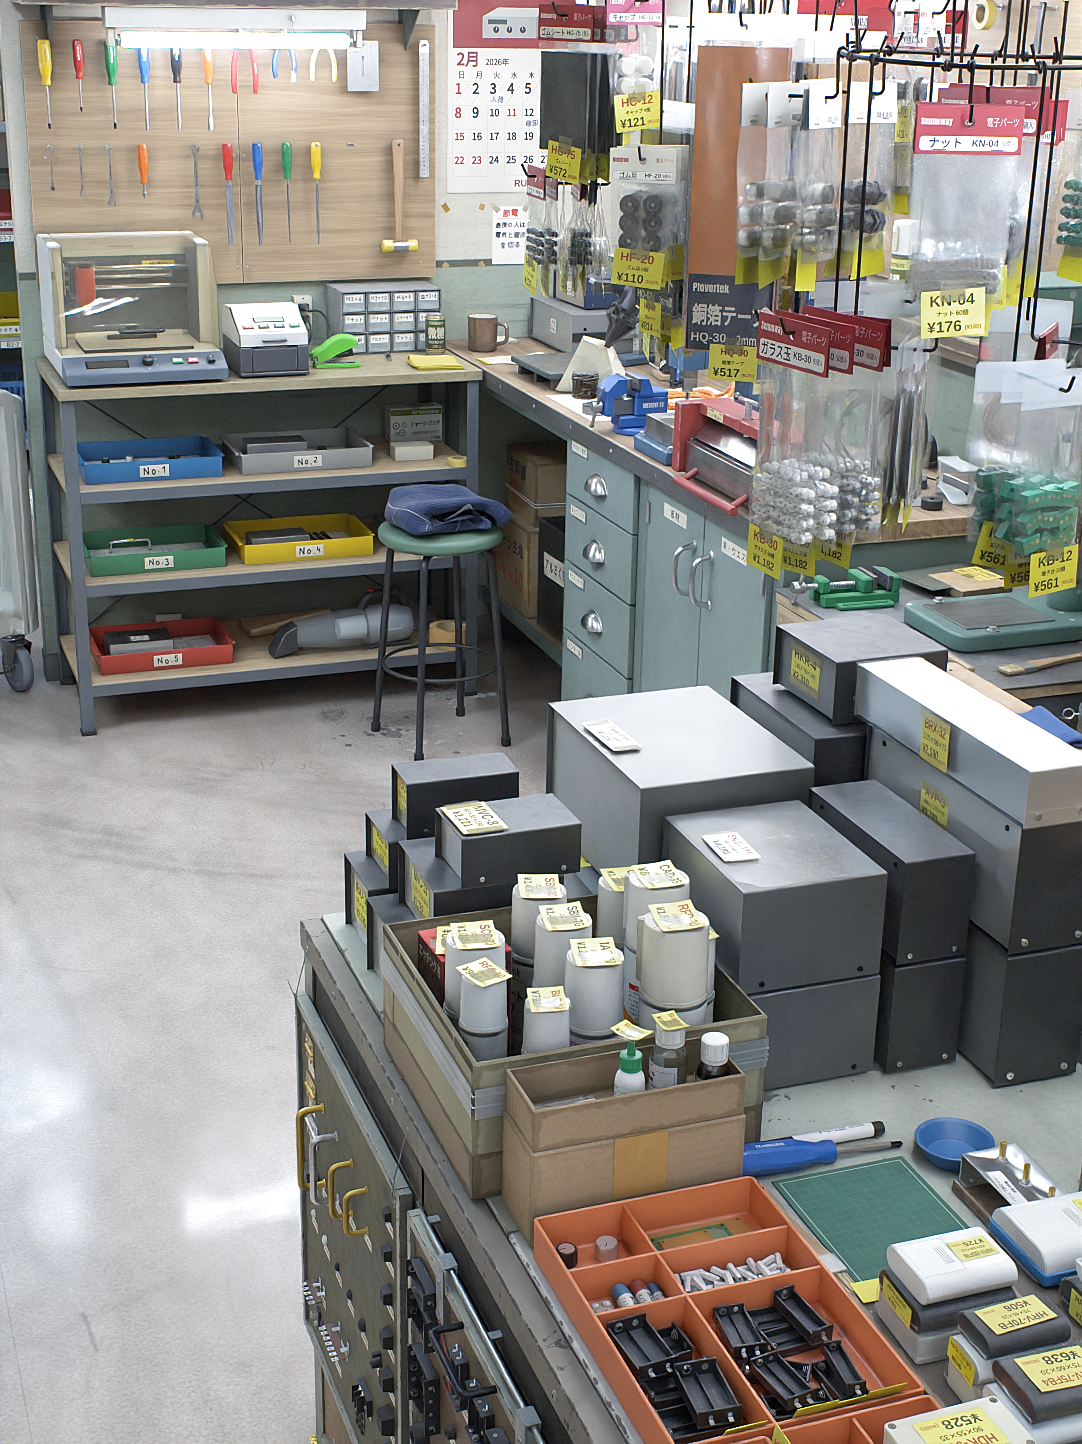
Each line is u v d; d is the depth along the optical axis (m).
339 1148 2.190
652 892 1.905
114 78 4.780
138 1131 3.248
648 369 4.991
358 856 2.254
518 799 2.093
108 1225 3.004
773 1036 1.941
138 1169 3.145
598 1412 1.525
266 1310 2.820
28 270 4.925
